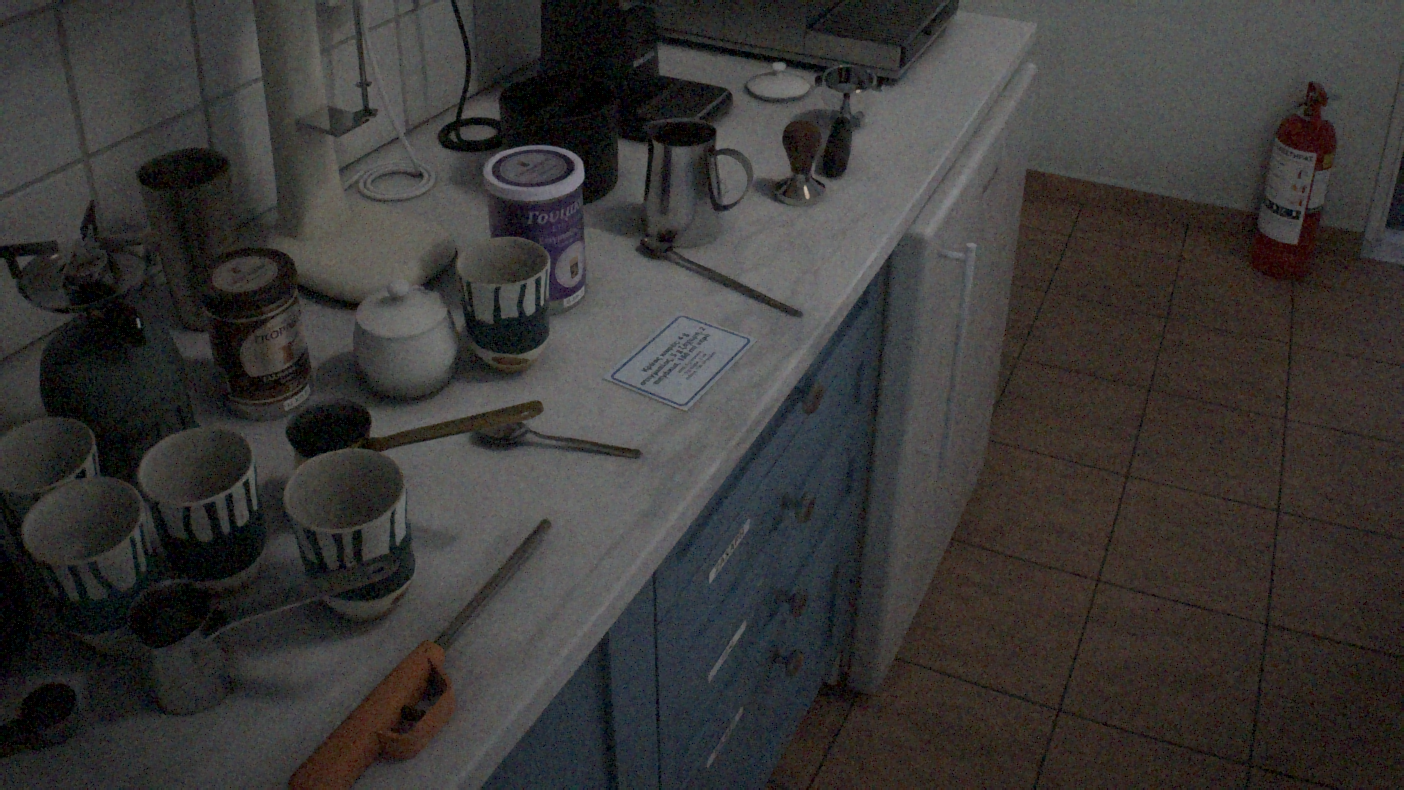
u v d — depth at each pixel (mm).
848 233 1182
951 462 1695
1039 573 1819
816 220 1210
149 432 774
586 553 754
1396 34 2568
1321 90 2496
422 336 895
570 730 796
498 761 610
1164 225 2959
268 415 876
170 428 792
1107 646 1651
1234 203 2885
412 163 1285
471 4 1492
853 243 1163
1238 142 2838
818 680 1431
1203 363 2366
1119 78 2955
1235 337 2450
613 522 784
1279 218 2639
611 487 820
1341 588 1709
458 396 921
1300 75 2714
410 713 600
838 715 1559
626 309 1051
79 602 604
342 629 677
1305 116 2599
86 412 743
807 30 1594
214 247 972
